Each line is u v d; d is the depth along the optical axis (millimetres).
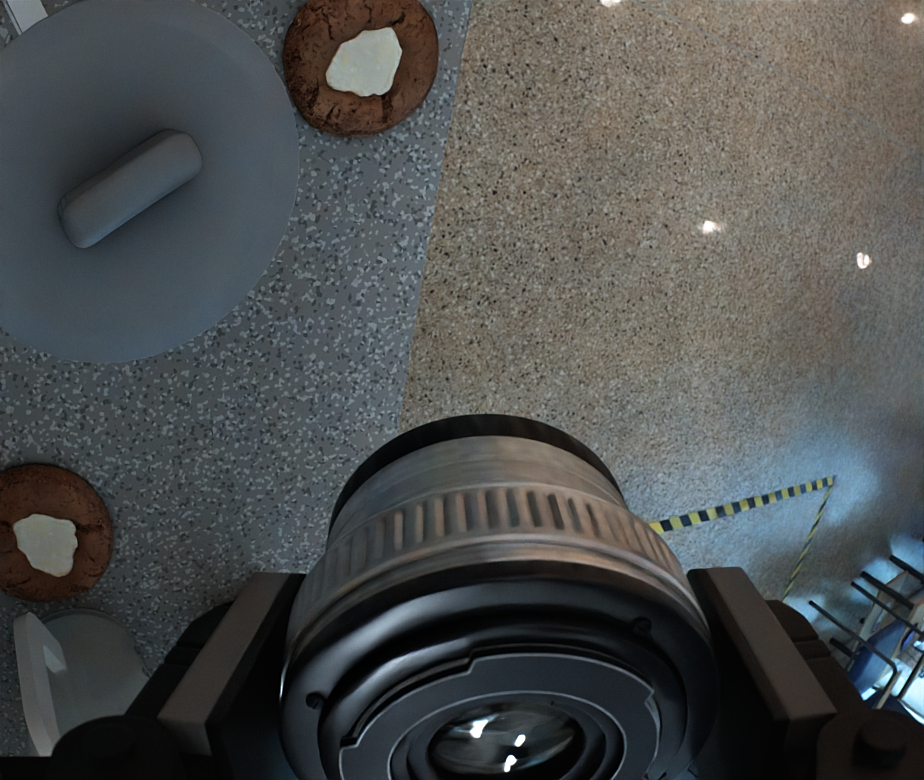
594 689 66
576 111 1521
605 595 65
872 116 2155
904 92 2228
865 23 1954
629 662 67
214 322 195
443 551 68
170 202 173
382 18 330
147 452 375
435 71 361
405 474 87
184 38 156
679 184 1773
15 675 374
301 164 358
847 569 3637
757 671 67
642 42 1532
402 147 384
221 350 376
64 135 150
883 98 2158
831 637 4018
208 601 433
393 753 70
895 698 3439
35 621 318
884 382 2954
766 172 1943
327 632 66
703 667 70
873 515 3543
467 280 1555
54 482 338
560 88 1475
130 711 68
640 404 2024
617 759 74
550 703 70
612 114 1574
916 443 3548
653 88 1605
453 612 64
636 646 66
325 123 345
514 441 90
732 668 72
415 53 350
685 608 69
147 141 158
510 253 1585
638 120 1621
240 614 82
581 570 65
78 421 346
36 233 156
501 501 72
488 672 64
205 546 417
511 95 1422
